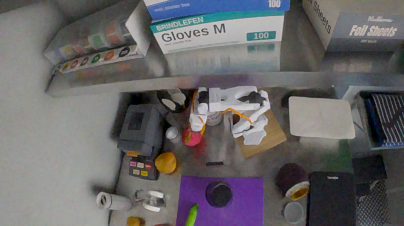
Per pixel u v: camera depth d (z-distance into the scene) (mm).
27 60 335
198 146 678
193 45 289
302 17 280
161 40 282
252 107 432
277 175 557
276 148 602
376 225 920
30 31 332
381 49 205
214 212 538
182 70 278
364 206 1020
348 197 440
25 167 326
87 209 516
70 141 479
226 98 439
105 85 319
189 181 608
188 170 641
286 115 650
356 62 211
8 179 278
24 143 330
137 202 620
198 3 224
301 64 232
